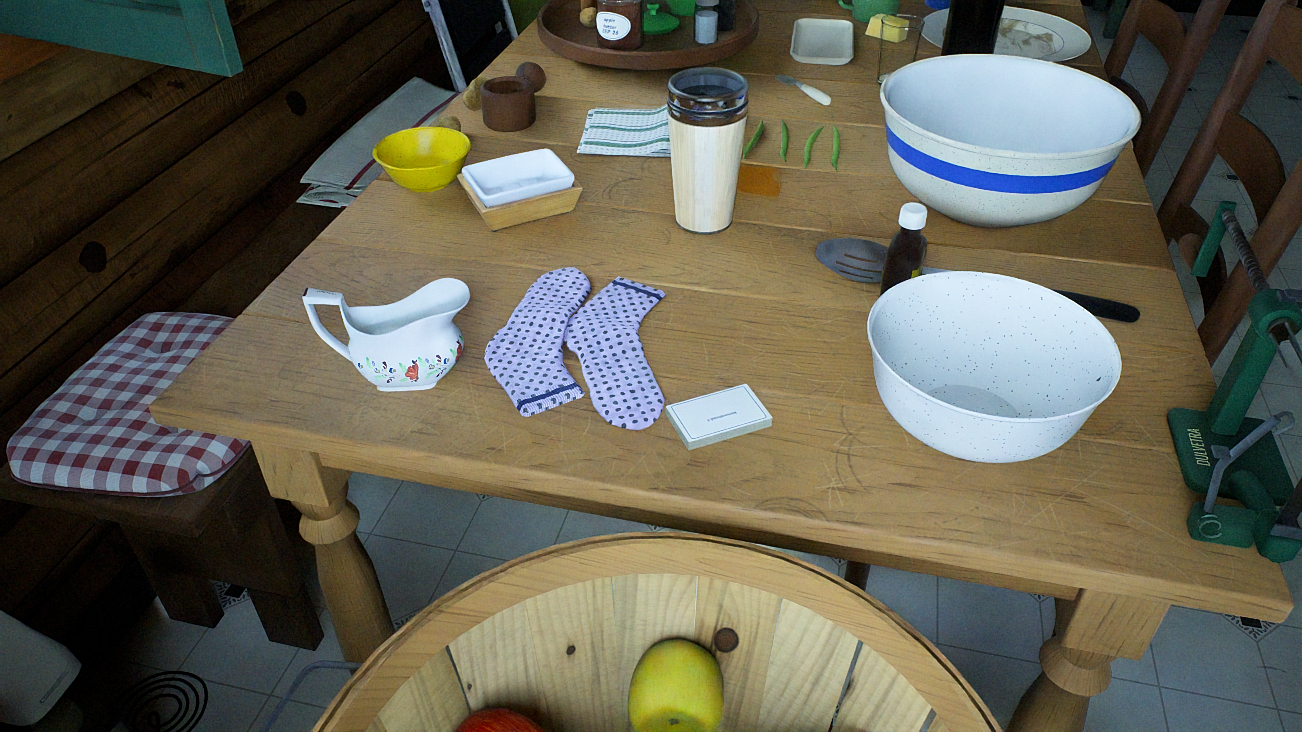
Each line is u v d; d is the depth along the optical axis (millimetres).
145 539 1427
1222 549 713
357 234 1085
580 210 1125
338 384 873
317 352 911
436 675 687
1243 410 780
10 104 1215
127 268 1439
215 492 1181
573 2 1615
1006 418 694
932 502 752
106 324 1444
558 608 734
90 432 1194
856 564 1457
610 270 1022
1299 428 1913
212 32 901
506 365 882
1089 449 799
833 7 1698
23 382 1288
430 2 2138
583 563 720
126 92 1414
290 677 1479
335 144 1799
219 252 1658
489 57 2374
